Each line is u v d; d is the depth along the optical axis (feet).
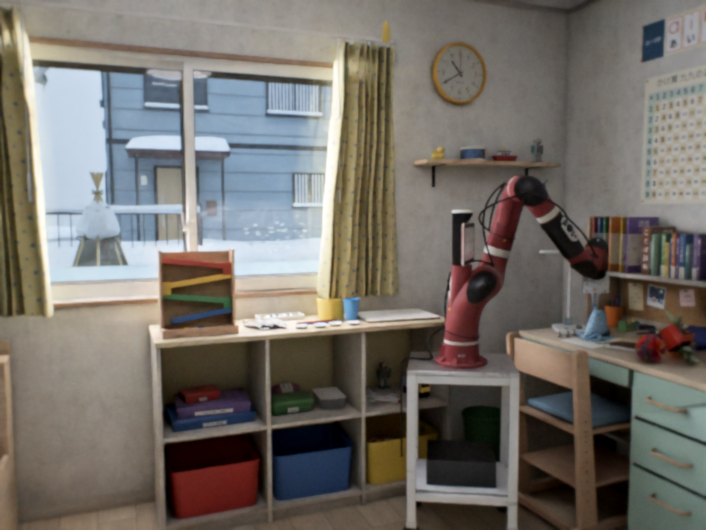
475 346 8.020
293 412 8.874
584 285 8.711
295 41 9.461
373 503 9.049
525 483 9.219
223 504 8.355
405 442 9.267
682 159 9.096
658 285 9.474
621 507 8.895
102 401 8.826
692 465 6.790
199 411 8.318
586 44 10.850
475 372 7.648
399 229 10.329
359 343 8.862
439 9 10.303
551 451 9.214
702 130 8.773
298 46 9.484
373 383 10.281
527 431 9.727
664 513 7.171
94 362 8.750
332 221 9.300
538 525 8.393
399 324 8.961
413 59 10.197
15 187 7.894
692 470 6.799
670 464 7.069
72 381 8.663
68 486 8.744
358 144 9.595
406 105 10.212
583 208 11.053
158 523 8.490
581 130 11.036
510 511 7.722
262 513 8.512
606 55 10.423
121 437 8.956
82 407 8.735
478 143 10.760
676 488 7.003
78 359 8.671
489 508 8.881
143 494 9.105
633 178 9.969
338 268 9.600
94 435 8.820
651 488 7.335
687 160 9.018
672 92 9.220
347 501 8.968
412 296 10.508
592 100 10.760
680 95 9.092
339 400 9.500
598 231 9.785
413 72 10.214
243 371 9.466
